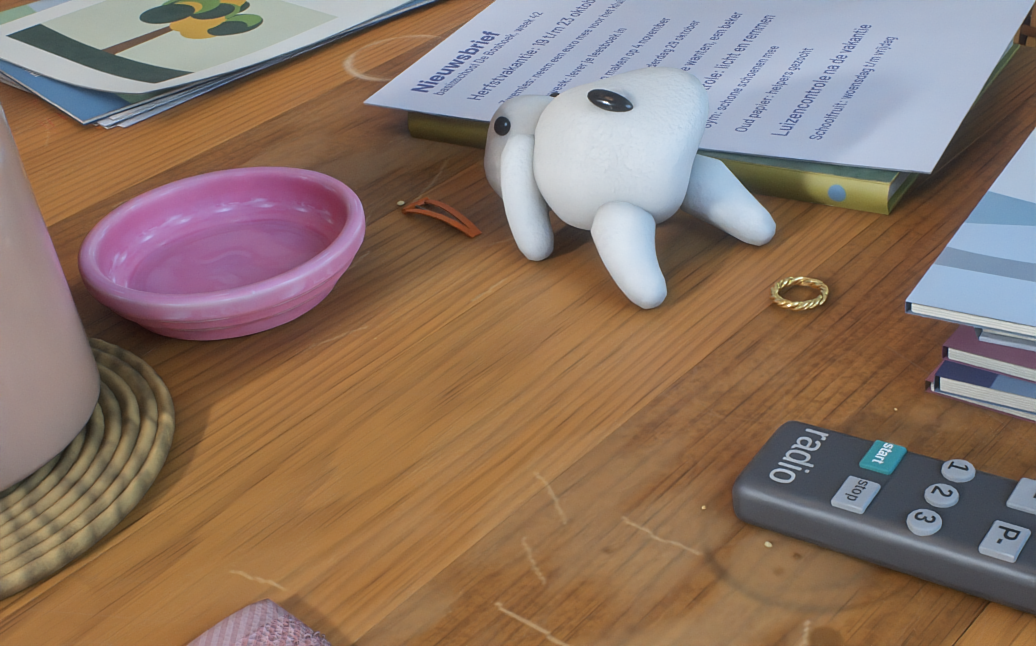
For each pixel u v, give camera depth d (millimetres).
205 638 490
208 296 631
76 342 591
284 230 720
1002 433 553
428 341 643
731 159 722
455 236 719
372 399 610
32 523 551
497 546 527
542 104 700
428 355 634
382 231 731
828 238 683
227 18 975
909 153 705
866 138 723
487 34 879
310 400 614
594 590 503
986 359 563
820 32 836
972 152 738
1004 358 560
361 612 505
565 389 603
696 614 489
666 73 658
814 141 726
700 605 492
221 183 729
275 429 599
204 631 506
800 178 707
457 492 554
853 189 695
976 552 474
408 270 696
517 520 537
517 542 527
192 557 538
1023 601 470
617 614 492
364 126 836
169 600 521
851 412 572
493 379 614
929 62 788
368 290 684
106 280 650
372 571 522
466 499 550
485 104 798
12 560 535
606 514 535
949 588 489
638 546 519
